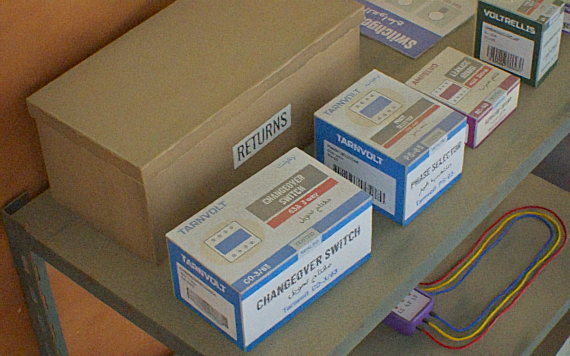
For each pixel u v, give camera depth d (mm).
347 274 1171
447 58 1354
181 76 1190
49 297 1369
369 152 1194
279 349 1105
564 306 1687
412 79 1327
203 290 1102
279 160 1173
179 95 1167
